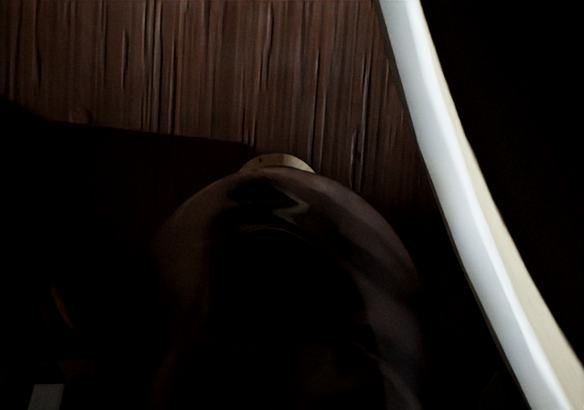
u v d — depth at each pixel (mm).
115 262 211
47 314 203
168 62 204
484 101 129
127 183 208
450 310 217
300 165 206
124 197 208
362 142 209
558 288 122
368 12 205
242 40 204
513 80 142
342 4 204
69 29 201
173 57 204
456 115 111
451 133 85
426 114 85
